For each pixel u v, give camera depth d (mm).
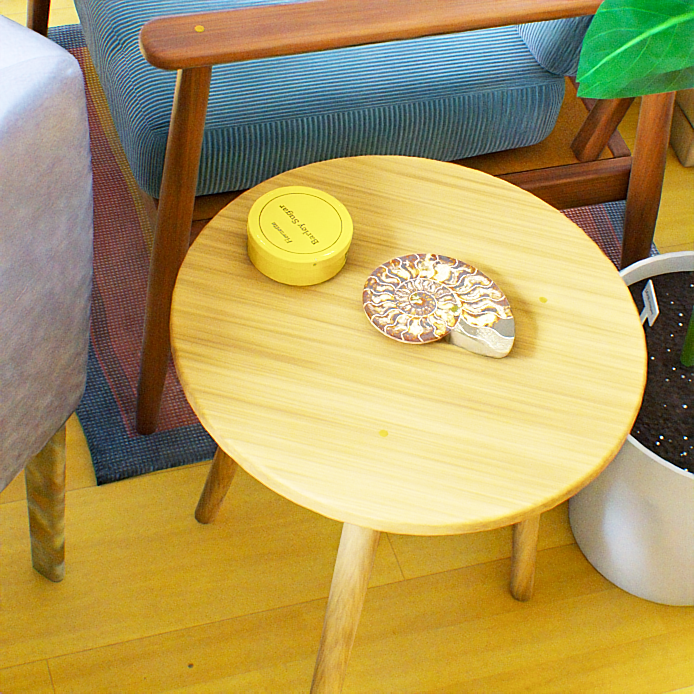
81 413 2054
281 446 1454
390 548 1999
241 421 1466
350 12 1694
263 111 1839
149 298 1891
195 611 1916
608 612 1980
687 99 2410
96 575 1930
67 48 2449
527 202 1671
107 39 1906
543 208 1669
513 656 1929
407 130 1897
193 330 1522
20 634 1873
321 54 1902
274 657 1892
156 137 1813
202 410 1470
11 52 1397
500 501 1446
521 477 1464
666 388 1861
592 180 2007
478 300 1561
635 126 2505
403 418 1488
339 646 1618
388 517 1423
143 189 1867
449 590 1973
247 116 1833
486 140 1950
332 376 1508
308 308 1554
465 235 1634
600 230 2349
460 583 1981
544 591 1988
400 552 1997
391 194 1656
